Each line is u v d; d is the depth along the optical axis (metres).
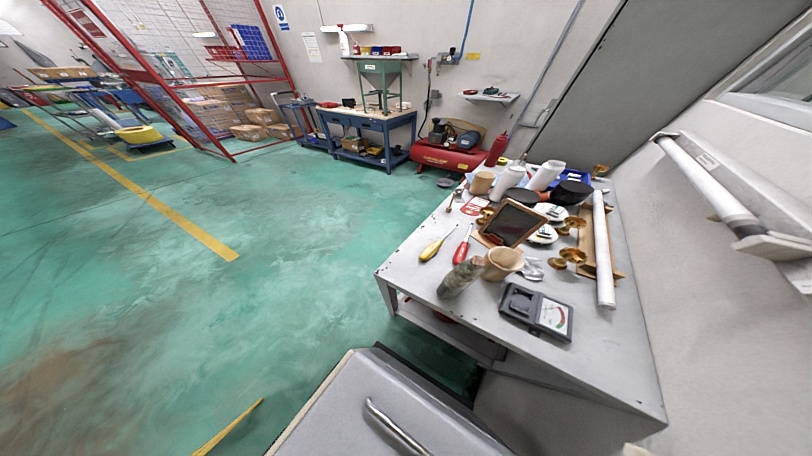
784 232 0.261
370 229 1.629
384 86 1.610
